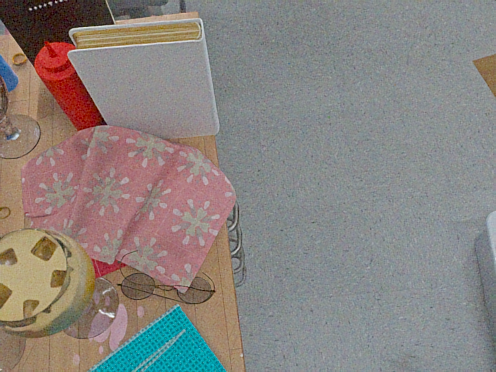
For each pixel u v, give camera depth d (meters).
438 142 1.723
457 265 1.553
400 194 1.651
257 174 1.693
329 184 1.672
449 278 1.538
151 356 0.589
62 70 0.570
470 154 1.702
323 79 1.837
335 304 1.516
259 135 1.752
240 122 1.775
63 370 0.593
